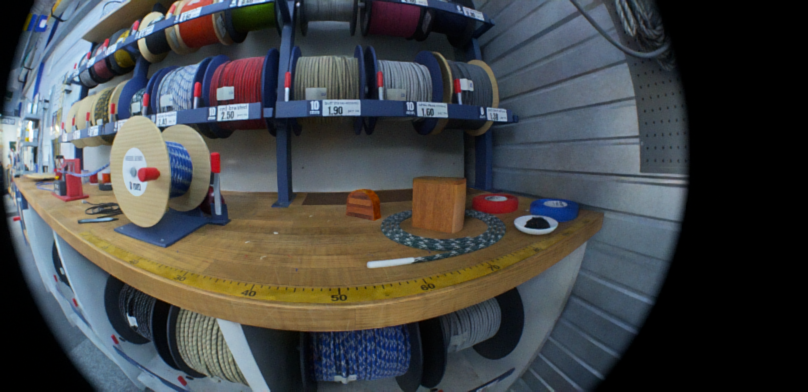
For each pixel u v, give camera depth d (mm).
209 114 511
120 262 164
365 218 504
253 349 224
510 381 268
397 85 633
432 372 369
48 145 664
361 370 391
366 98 774
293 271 257
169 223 358
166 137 418
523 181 577
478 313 491
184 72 588
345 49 922
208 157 427
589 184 297
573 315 219
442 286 200
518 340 337
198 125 605
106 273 363
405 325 481
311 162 907
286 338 417
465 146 970
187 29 621
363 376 388
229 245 320
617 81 179
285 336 412
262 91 574
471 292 193
